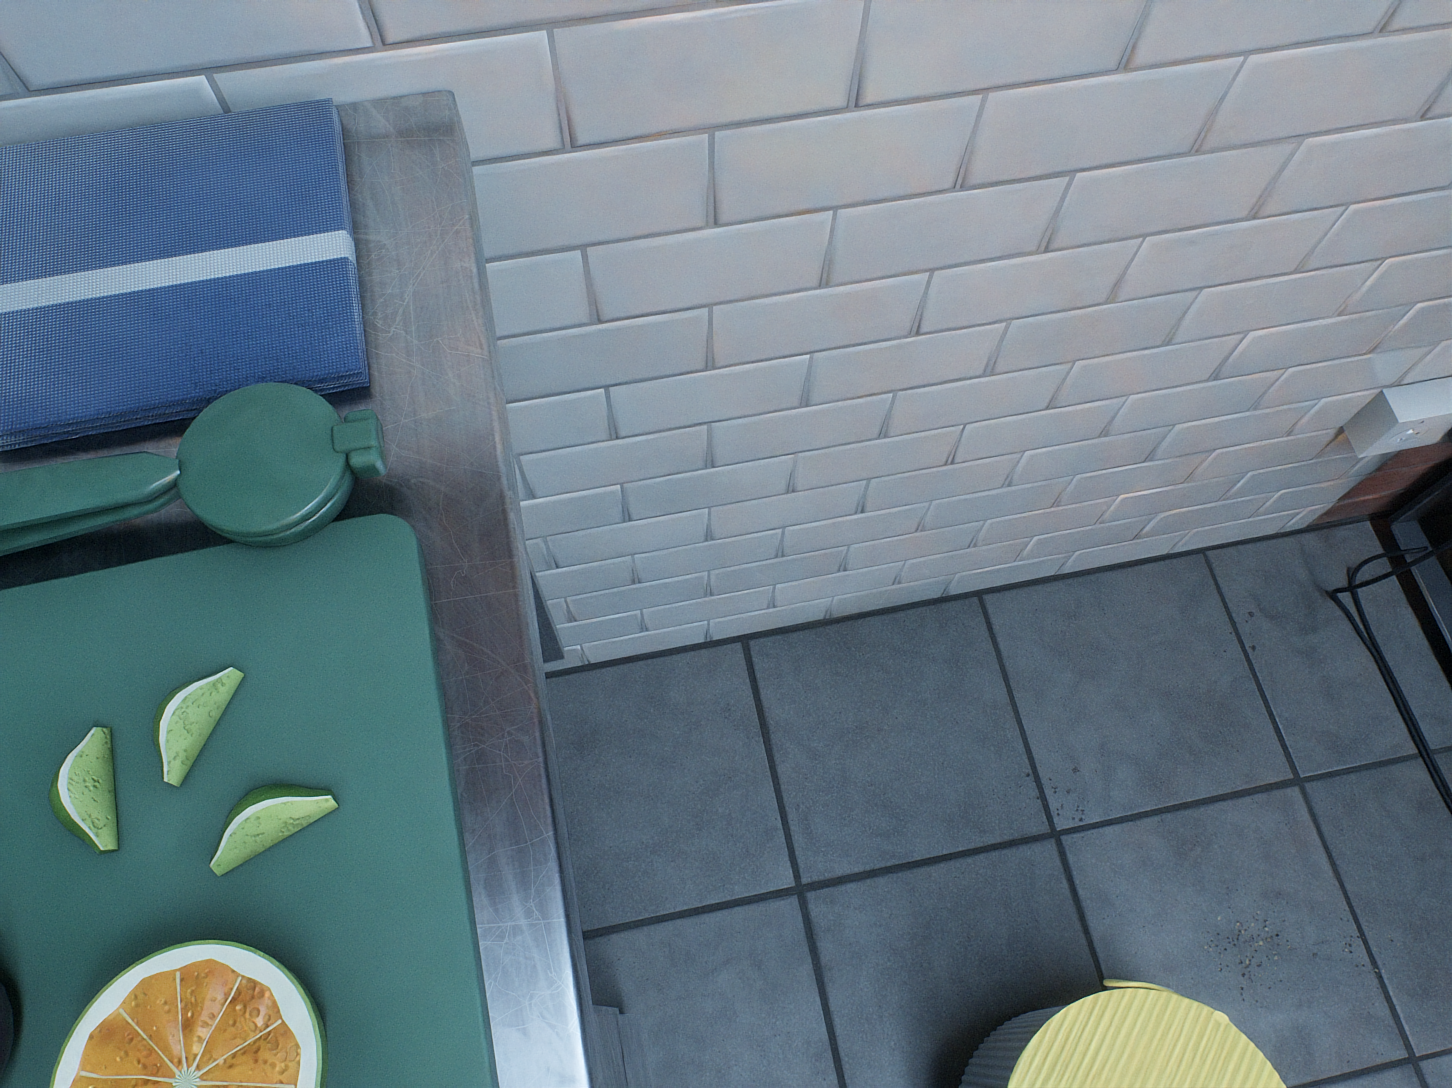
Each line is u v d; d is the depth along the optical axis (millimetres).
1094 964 1208
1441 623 1328
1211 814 1275
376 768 370
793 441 908
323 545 403
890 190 643
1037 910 1228
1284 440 1132
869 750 1298
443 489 426
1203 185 703
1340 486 1304
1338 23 594
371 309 460
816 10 515
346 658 385
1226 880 1245
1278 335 914
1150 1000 956
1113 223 720
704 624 1284
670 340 738
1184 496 1224
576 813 1261
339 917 350
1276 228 765
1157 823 1270
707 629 1308
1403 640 1369
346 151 494
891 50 546
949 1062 1164
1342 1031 1184
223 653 385
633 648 1310
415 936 349
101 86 476
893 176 633
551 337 707
